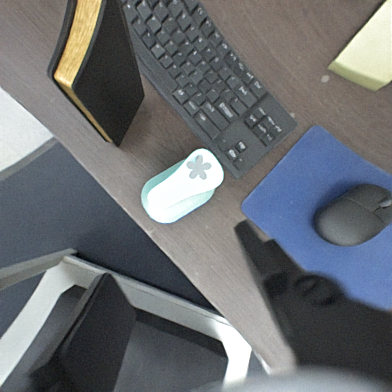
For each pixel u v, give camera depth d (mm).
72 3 185
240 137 319
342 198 305
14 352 817
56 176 1023
